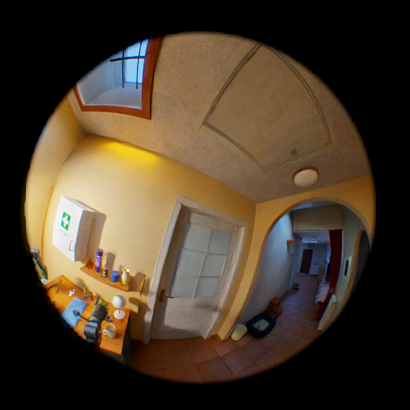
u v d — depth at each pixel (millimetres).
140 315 465
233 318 727
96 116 296
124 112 349
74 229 303
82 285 278
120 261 547
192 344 481
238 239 1127
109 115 343
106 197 574
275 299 1232
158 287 628
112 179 610
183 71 155
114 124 447
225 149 619
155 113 408
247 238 1129
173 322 625
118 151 646
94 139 504
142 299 535
